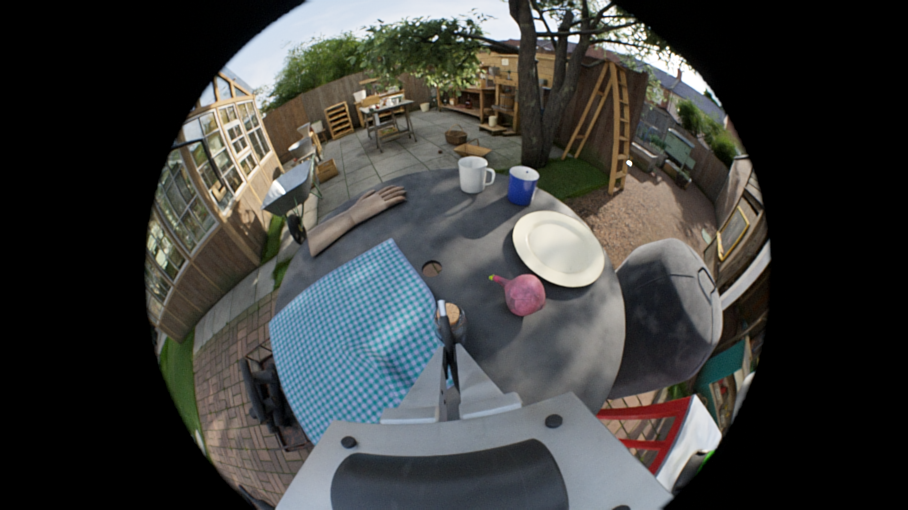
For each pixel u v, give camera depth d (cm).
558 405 5.8
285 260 161.1
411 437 5.4
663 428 59.0
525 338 34.4
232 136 136.3
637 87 99.0
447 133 286.1
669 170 286.3
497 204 55.3
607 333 33.0
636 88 101.6
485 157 250.3
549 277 39.5
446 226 50.8
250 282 150.6
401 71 129.8
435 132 328.9
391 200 55.2
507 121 359.7
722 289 108.2
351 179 241.6
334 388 29.4
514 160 244.7
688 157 255.5
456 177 64.5
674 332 32.6
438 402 8.6
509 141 290.2
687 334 28.7
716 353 70.3
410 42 85.8
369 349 33.4
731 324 75.6
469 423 5.9
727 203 143.3
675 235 166.0
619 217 179.6
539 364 31.5
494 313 37.5
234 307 132.0
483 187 58.1
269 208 136.0
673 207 205.7
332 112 337.2
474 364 12.4
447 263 44.4
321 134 400.3
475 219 51.9
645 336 41.0
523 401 28.1
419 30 79.1
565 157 256.7
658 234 165.8
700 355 24.7
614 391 59.5
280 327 35.9
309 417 25.2
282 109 264.0
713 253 109.8
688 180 238.5
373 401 28.6
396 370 31.2
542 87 212.6
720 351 68.3
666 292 37.2
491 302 38.8
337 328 36.3
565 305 37.4
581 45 84.4
